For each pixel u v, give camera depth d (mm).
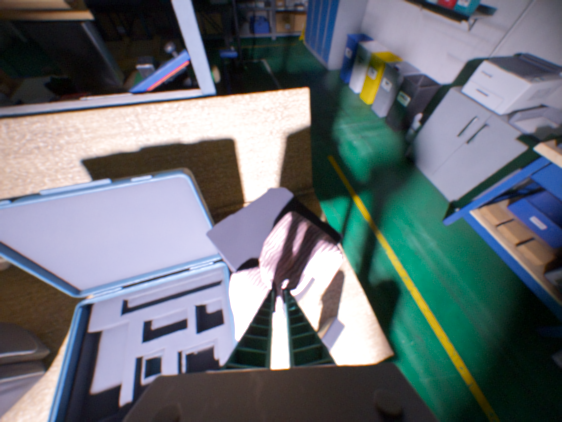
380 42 2603
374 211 1673
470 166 1514
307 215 232
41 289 507
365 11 2722
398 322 1210
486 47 1619
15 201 292
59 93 802
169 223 408
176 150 526
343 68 2975
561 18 1252
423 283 1351
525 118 1293
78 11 533
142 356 418
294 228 201
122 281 460
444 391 1039
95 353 427
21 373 375
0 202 284
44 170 464
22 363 386
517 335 1202
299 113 574
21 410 387
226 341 428
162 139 504
